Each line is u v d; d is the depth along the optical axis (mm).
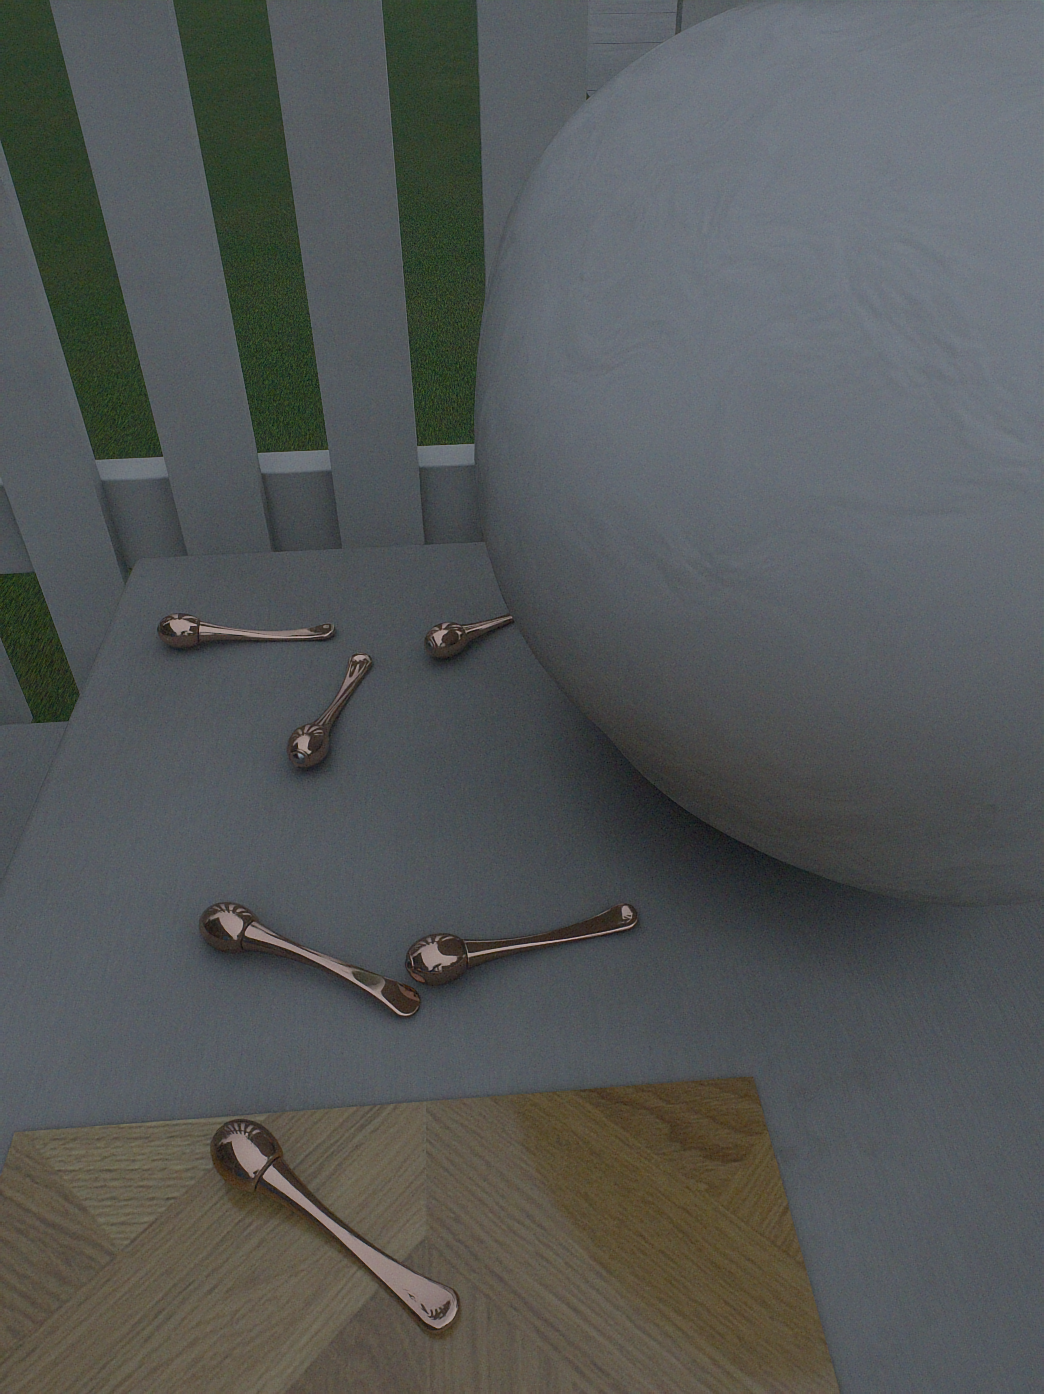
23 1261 362
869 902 489
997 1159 390
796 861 418
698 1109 404
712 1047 429
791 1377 332
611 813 536
